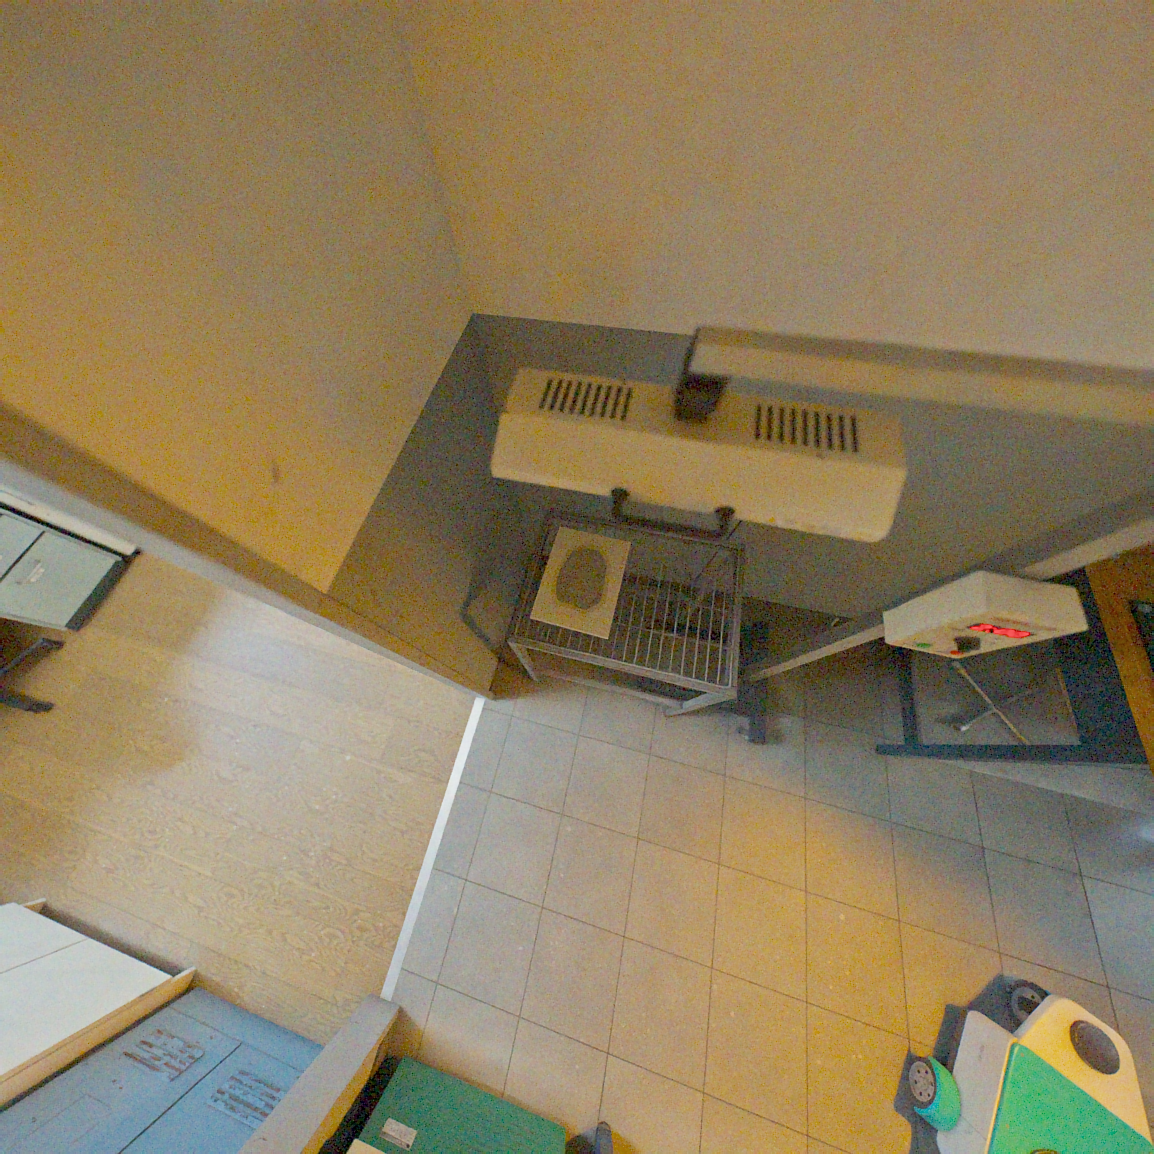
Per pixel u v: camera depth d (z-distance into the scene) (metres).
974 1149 1.019
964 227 0.551
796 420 0.496
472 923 1.425
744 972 1.322
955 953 1.308
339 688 1.821
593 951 1.371
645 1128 1.191
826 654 1.108
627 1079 1.236
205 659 1.926
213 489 0.402
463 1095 1.185
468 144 0.606
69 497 0.306
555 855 1.495
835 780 1.538
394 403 0.659
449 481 0.915
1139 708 0.838
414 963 1.389
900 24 0.425
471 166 0.630
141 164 0.301
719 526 0.507
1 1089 0.943
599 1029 1.288
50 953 1.296
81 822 1.654
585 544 1.165
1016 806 1.464
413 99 0.561
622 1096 1.222
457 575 1.078
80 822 1.654
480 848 1.521
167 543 0.373
